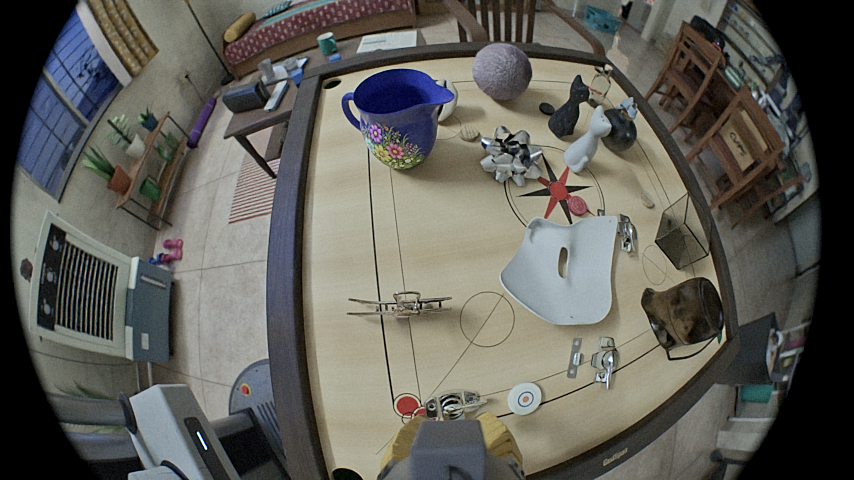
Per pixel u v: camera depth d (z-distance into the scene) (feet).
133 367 2.220
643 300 0.809
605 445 0.563
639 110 1.297
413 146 0.943
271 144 3.744
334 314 0.937
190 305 3.178
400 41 3.120
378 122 0.839
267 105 2.686
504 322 0.877
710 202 3.106
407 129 0.872
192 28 4.033
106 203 2.295
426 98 1.003
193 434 0.582
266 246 3.506
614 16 5.856
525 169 1.034
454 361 0.838
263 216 3.727
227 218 3.798
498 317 0.887
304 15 4.751
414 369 0.837
